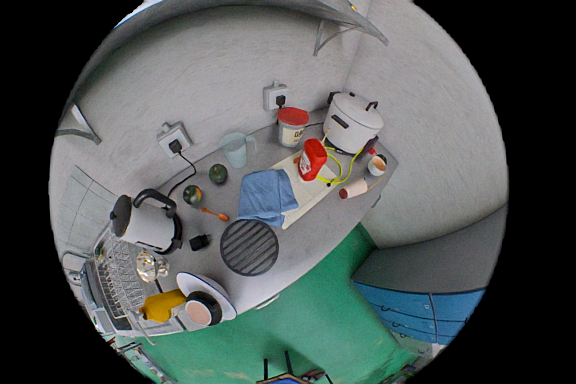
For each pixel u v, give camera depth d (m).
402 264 0.606
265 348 0.669
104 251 0.226
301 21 0.199
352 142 0.490
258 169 0.497
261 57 0.298
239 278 0.335
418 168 0.490
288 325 0.825
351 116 0.401
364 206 0.461
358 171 0.531
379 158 0.498
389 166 0.572
